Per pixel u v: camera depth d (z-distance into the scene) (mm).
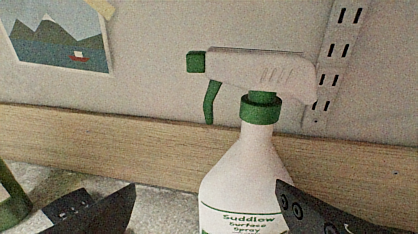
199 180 345
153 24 243
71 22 260
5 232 300
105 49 269
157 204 342
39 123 356
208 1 218
